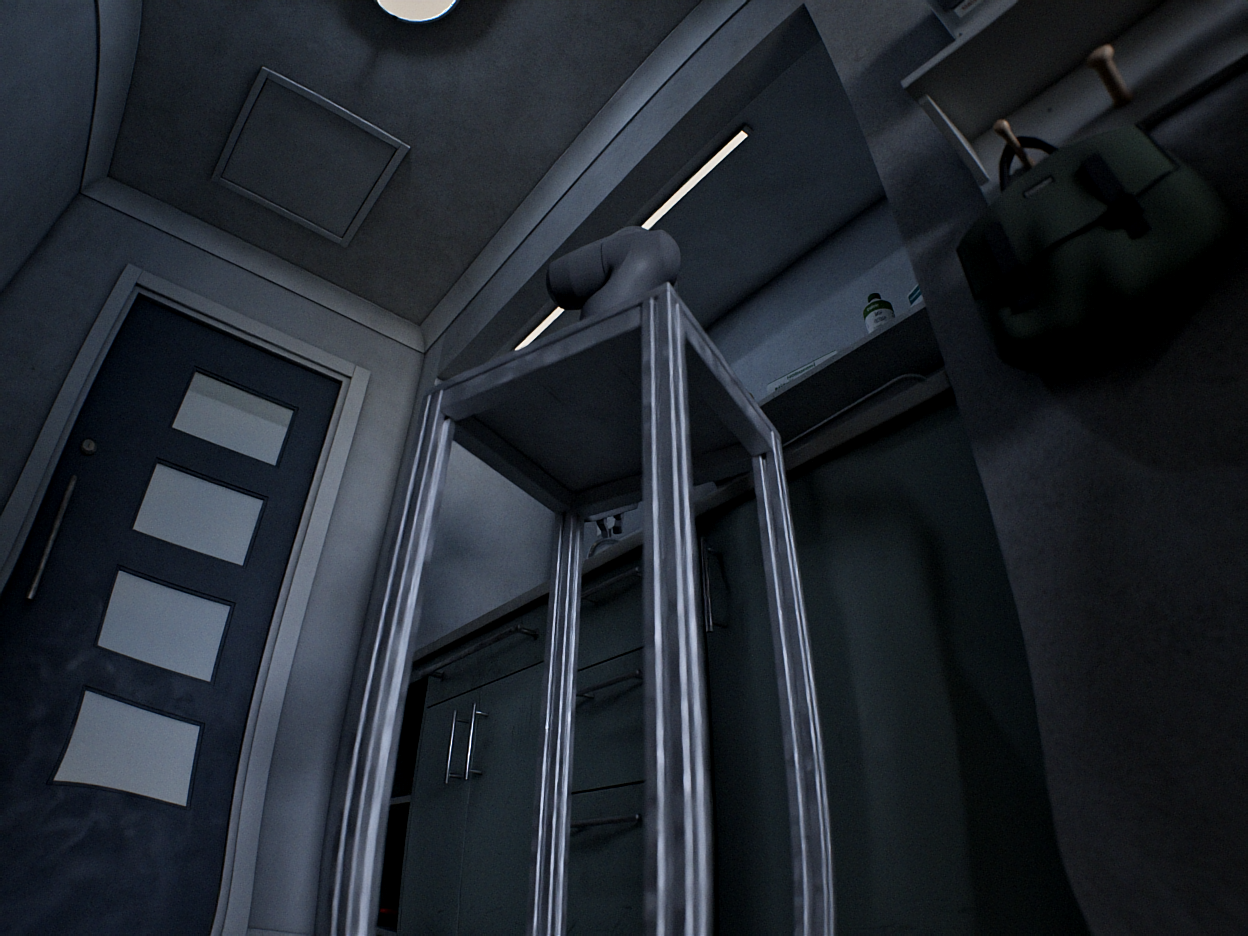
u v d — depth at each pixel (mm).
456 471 2741
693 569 688
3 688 1690
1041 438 800
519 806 1413
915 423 1005
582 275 1262
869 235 2092
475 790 1565
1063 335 737
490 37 2063
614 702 1302
